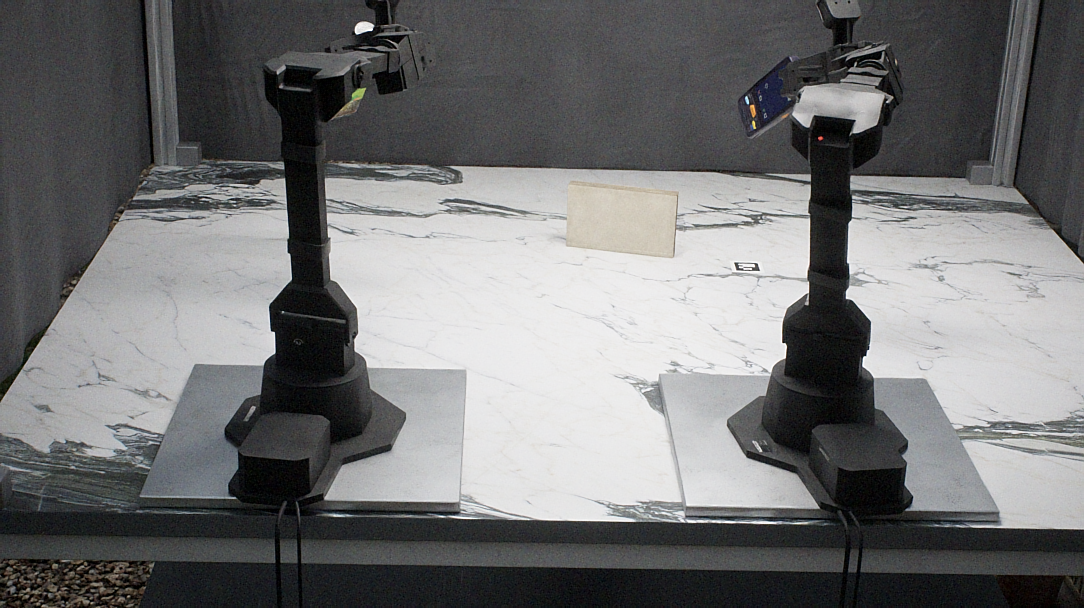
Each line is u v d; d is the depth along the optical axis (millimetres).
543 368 2235
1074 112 2773
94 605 3320
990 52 3004
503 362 2249
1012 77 2971
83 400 2101
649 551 1886
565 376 2213
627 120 3036
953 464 1980
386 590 2967
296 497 1837
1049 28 2886
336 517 1850
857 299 2503
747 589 3008
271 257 2590
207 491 1862
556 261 2613
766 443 1995
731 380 2182
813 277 1906
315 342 1957
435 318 2384
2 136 2097
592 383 2196
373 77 2254
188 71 2990
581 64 2994
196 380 2131
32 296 2265
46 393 2116
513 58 2992
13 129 2166
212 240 2652
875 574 3070
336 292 1937
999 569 1904
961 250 2718
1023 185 3019
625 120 3036
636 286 2524
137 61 2905
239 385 2121
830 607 2961
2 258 2116
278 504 1836
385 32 2133
